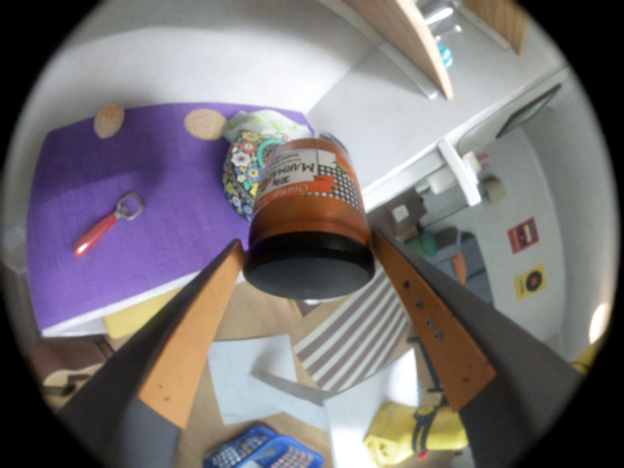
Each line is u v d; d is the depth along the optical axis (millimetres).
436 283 50
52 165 112
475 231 2493
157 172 267
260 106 495
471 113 330
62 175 134
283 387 641
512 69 171
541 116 720
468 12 141
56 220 121
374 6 146
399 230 939
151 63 208
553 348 991
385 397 356
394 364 414
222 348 849
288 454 702
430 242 2129
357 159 602
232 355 861
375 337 1496
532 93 219
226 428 640
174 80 291
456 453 1572
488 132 605
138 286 200
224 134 372
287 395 568
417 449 191
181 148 308
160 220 251
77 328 155
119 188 216
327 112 618
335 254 78
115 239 195
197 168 319
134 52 153
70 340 327
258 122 357
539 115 752
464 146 693
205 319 58
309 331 1192
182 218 275
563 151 582
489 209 2248
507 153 1780
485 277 2216
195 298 56
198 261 269
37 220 84
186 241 268
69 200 145
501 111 346
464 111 342
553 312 1317
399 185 629
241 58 334
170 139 299
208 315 60
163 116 301
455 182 514
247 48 312
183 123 327
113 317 321
